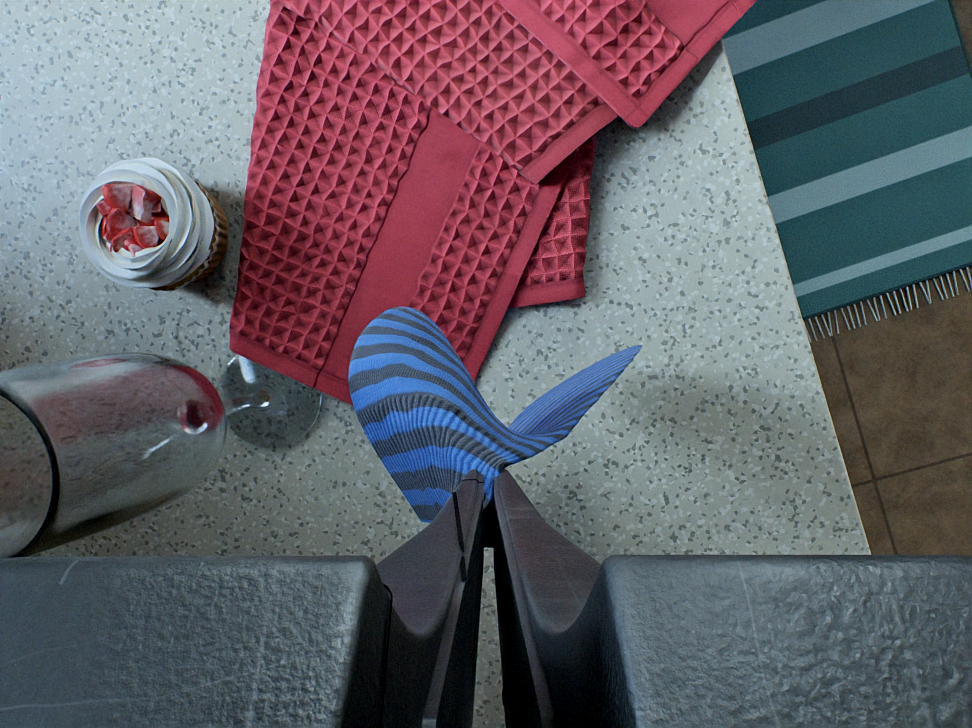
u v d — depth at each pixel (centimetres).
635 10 36.7
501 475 13.7
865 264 125.1
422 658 5.5
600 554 40.4
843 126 123.7
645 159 38.7
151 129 40.7
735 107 38.1
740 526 39.7
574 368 39.8
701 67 38.1
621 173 38.8
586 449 40.1
